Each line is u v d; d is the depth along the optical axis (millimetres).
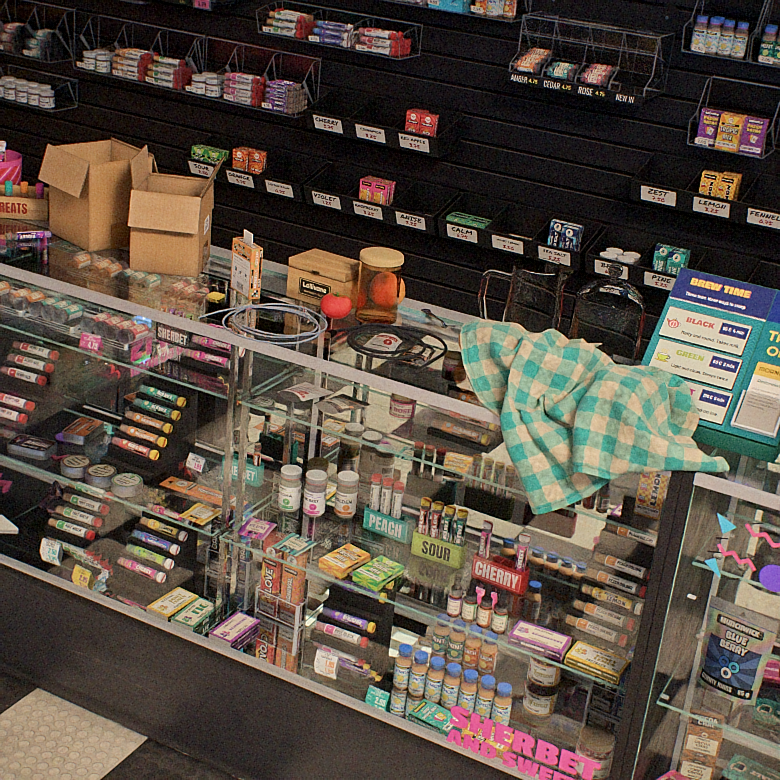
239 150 4124
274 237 4324
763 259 3617
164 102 4361
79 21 4419
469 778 2405
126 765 2694
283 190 4067
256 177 4085
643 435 1998
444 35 3829
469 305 4065
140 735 2782
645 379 2062
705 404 2121
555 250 3697
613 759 2240
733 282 2214
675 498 2035
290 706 2558
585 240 3819
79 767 2675
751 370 2130
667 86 3576
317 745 2556
